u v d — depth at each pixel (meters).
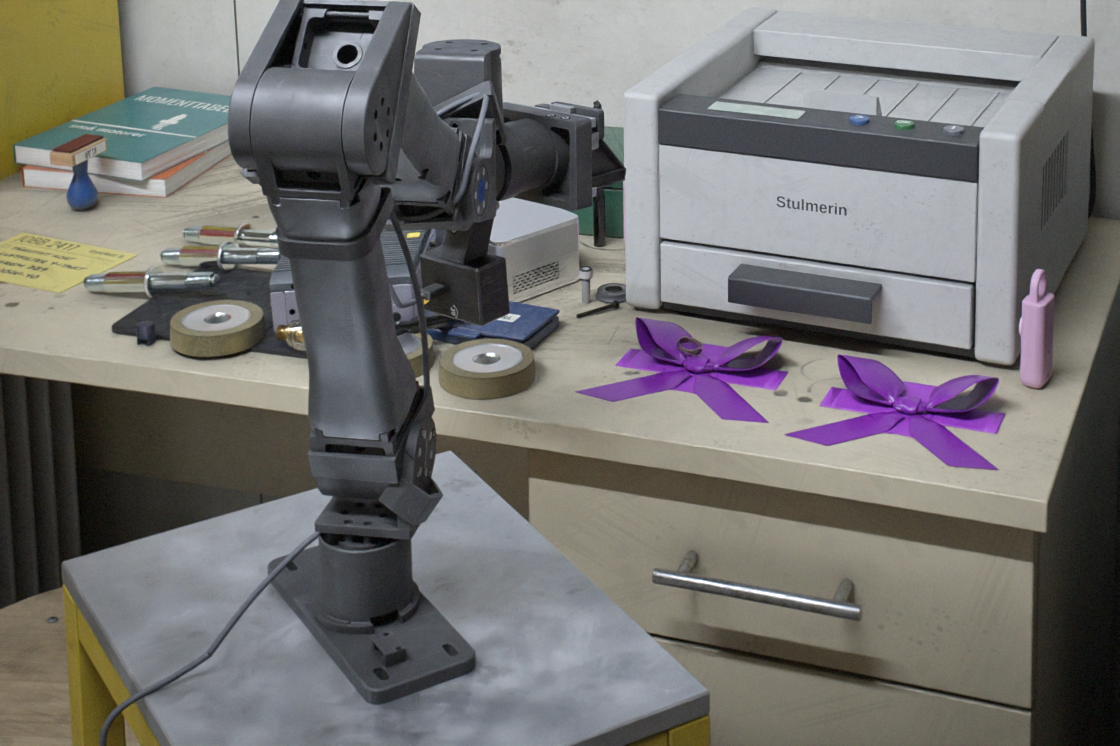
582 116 1.584
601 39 2.236
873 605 1.589
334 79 1.204
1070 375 1.706
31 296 1.903
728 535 1.619
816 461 1.557
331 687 1.292
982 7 2.082
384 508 1.355
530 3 2.255
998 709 1.574
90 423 2.528
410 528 1.325
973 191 1.686
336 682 1.298
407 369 1.331
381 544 1.338
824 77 1.991
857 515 1.576
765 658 1.636
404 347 1.728
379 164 1.214
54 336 1.812
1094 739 2.018
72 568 1.442
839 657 1.610
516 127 1.569
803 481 1.560
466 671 1.302
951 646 1.575
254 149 1.203
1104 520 2.006
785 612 1.617
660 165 1.795
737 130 1.755
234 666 1.318
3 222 2.099
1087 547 1.869
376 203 1.255
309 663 1.319
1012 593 1.547
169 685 1.300
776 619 1.621
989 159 1.672
